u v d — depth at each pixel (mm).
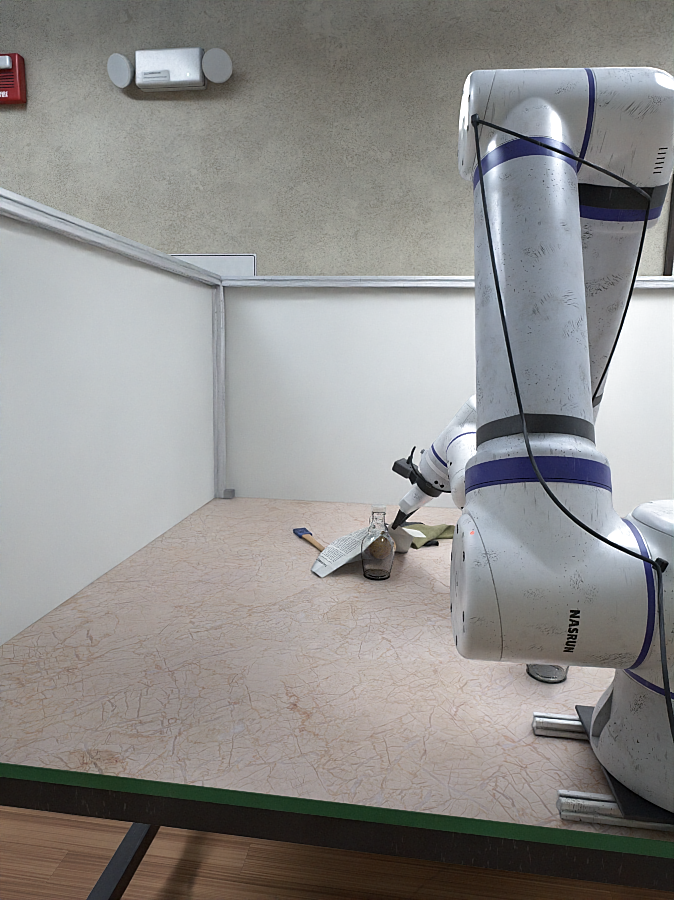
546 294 681
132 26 2017
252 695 836
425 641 1004
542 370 657
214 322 1872
